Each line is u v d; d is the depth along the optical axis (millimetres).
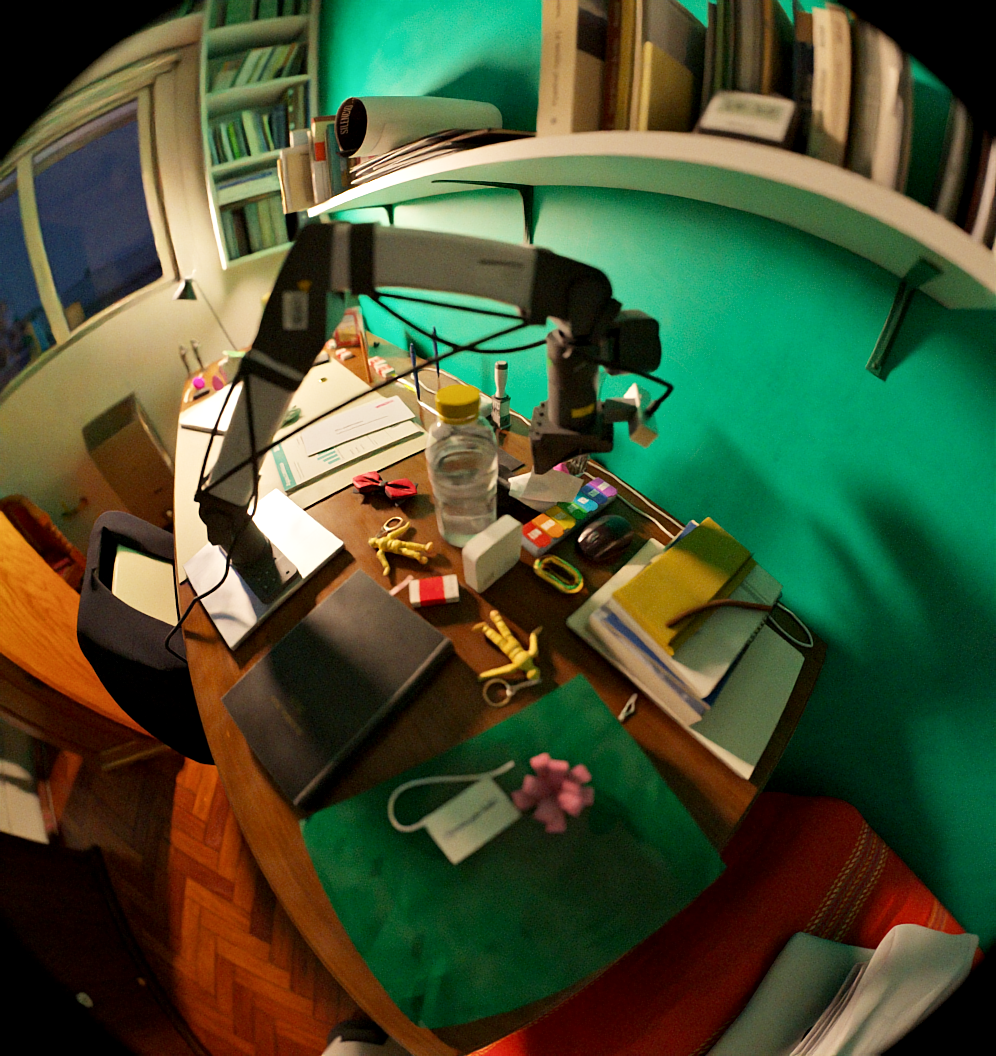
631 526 501
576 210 398
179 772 760
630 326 311
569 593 445
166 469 1209
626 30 75
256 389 271
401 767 316
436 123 273
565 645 412
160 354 986
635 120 135
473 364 819
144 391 1018
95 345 716
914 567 268
